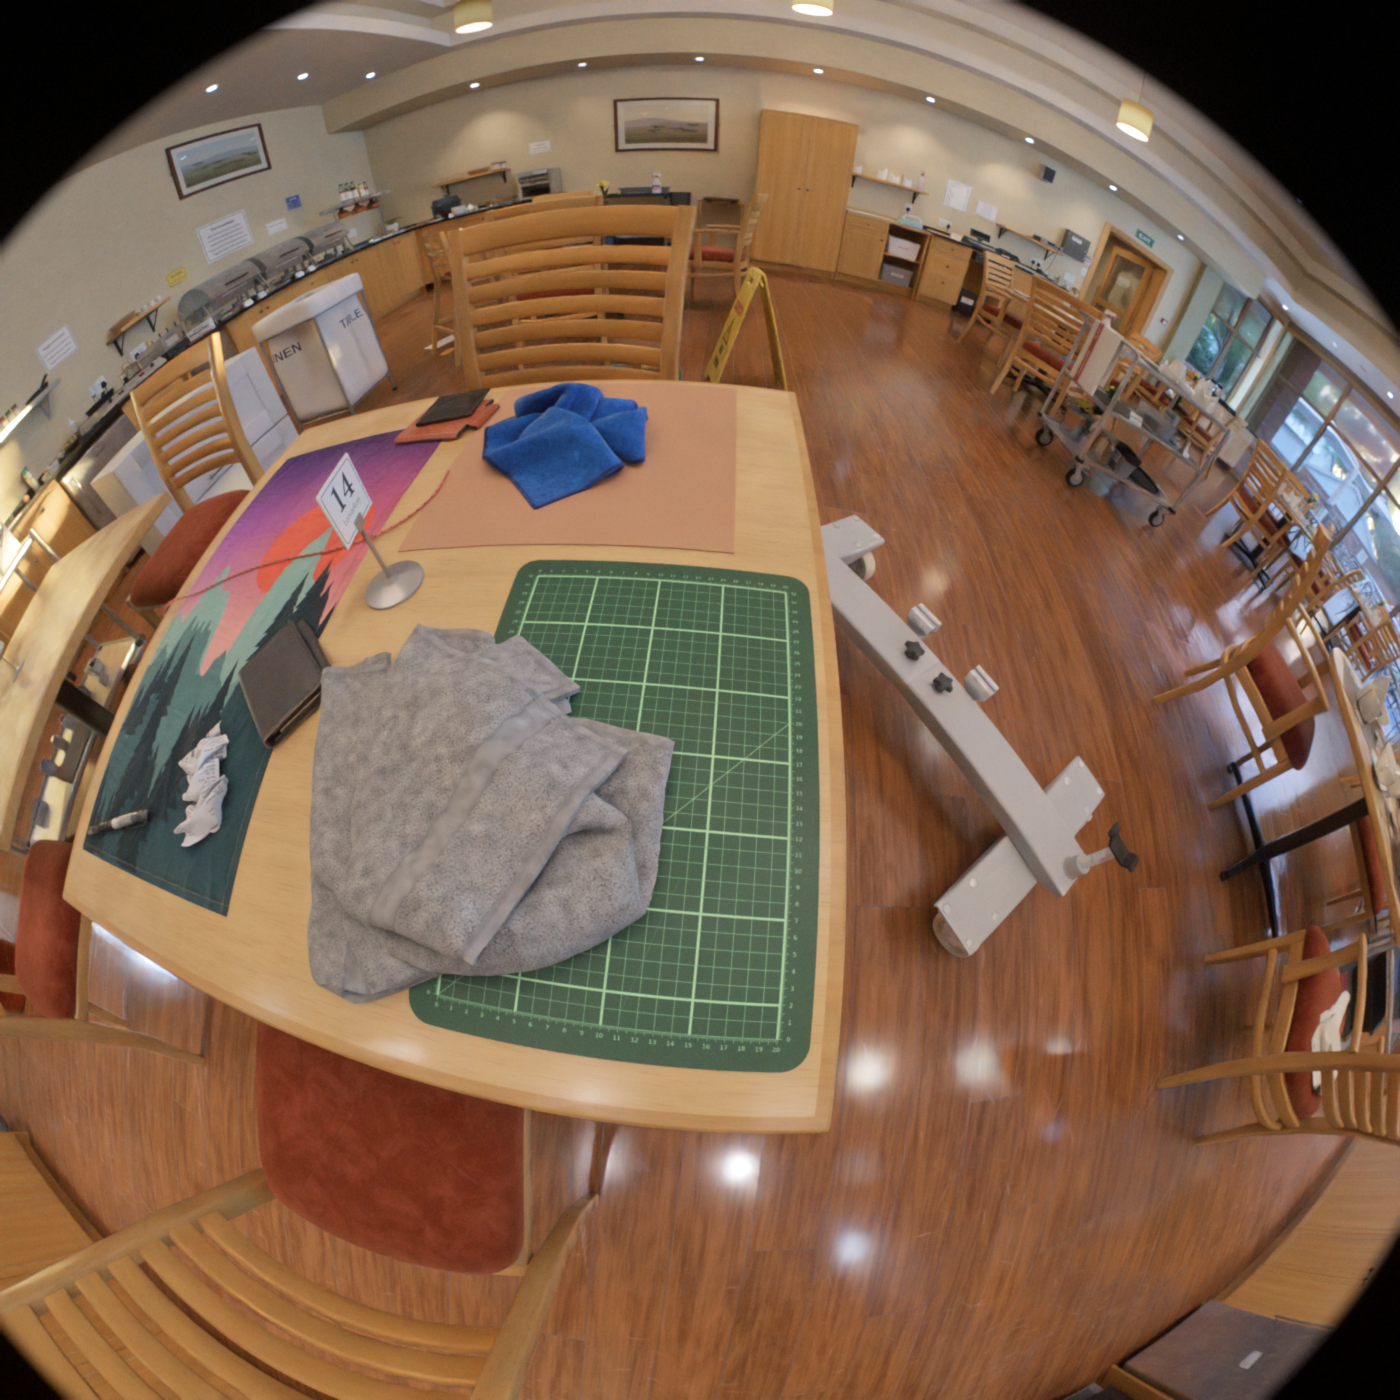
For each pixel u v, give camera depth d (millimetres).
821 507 1449
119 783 311
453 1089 243
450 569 386
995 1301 583
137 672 365
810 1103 242
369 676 324
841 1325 614
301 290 1800
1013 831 860
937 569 1360
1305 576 458
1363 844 543
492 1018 257
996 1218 692
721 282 2777
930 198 2060
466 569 385
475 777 258
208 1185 649
